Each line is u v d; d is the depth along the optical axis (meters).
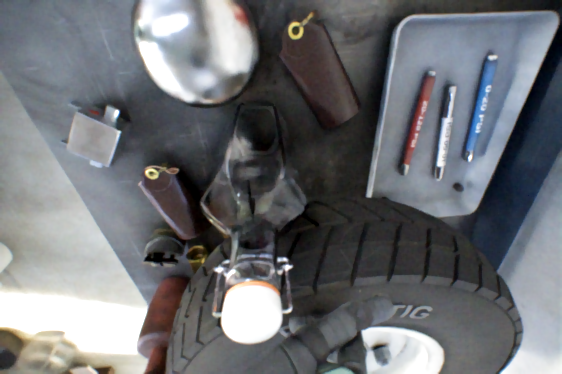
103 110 0.299
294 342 0.142
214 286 0.238
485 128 0.356
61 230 1.435
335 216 0.245
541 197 0.387
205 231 0.375
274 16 0.268
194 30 0.214
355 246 0.219
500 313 0.244
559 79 0.297
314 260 0.212
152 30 0.215
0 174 1.234
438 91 0.323
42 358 1.771
